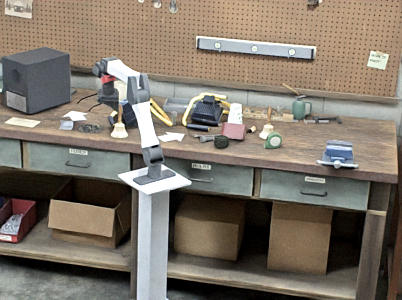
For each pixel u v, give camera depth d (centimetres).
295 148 396.4
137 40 446.6
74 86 466.1
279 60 435.3
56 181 487.6
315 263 426.0
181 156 390.9
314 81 436.0
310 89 438.1
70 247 443.7
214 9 431.8
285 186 388.9
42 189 491.6
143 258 386.2
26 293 435.1
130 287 443.9
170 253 442.0
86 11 446.0
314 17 423.2
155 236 378.8
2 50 464.6
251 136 408.6
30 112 420.7
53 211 441.7
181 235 438.2
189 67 446.6
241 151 390.3
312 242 421.6
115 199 466.8
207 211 440.7
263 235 464.7
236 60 439.9
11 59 417.2
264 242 457.4
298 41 429.5
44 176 487.9
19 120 414.4
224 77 444.9
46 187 490.5
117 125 399.0
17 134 403.7
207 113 414.6
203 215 436.2
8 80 422.5
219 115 417.1
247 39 434.4
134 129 410.7
